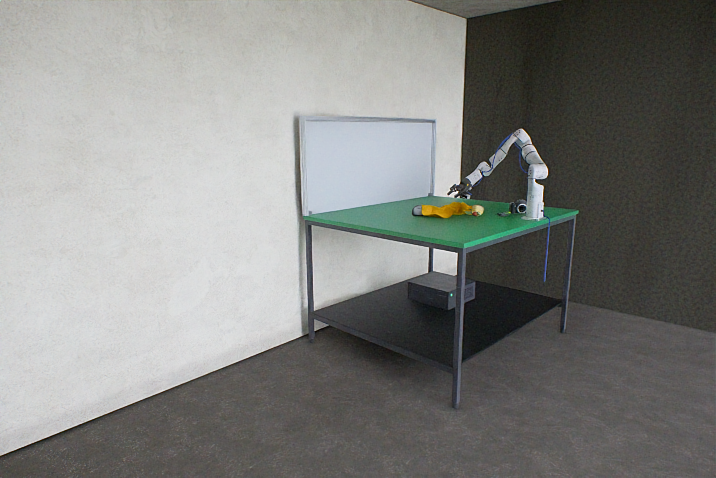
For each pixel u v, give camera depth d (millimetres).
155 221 2621
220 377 2978
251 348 3227
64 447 2319
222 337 3046
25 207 2174
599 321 3806
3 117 2068
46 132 2191
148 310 2665
